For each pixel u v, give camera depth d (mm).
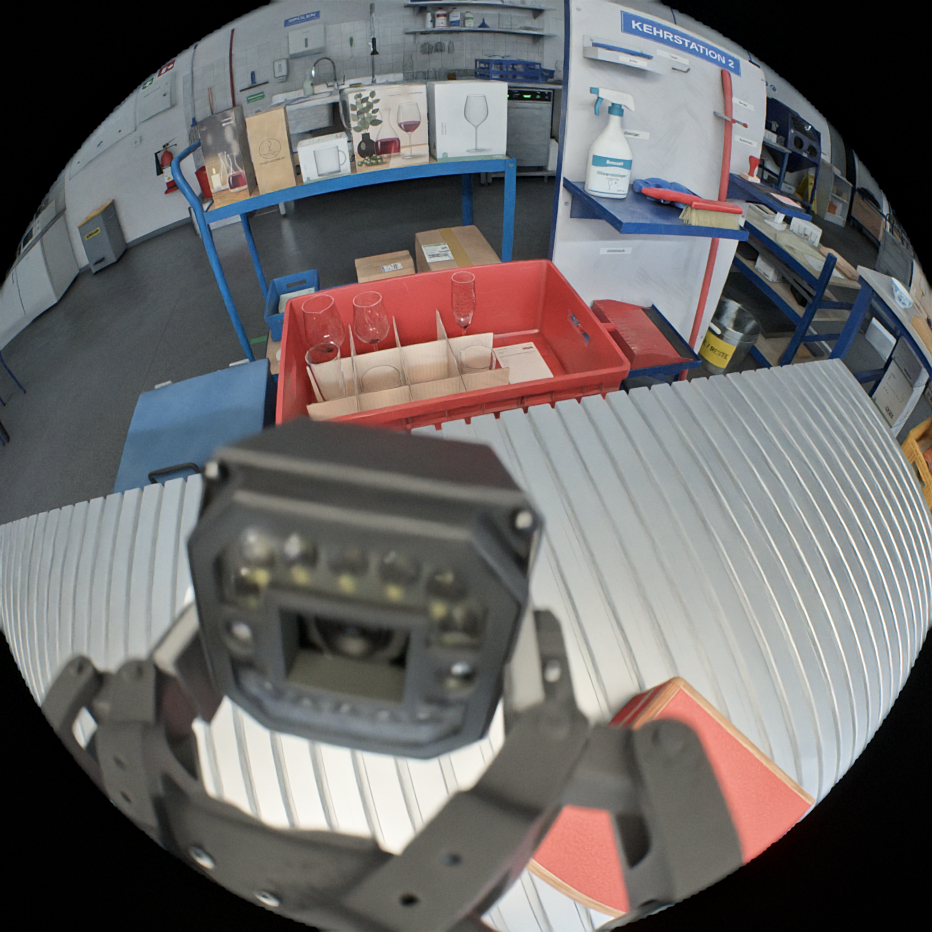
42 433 1613
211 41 1616
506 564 76
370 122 902
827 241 3248
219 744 303
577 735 60
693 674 345
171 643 79
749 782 202
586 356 893
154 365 1856
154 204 2831
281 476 76
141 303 2274
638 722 248
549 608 100
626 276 1151
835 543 415
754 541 425
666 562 418
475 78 2603
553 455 500
